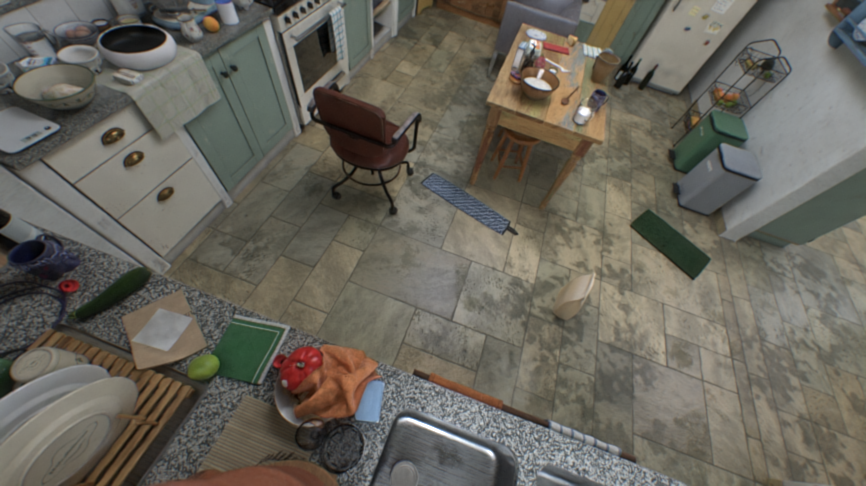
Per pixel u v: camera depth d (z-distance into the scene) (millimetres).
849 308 2515
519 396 1783
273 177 2319
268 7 1841
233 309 932
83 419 586
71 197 1283
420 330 1894
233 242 2004
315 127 2659
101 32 1496
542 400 1791
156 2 1495
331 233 2148
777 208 2370
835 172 2055
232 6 1646
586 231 2514
